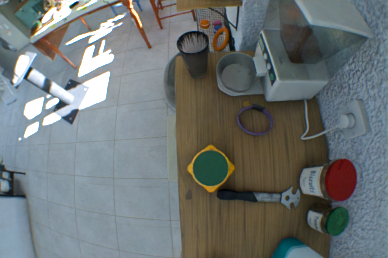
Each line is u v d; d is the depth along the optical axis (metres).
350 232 0.288
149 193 1.267
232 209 0.440
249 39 0.650
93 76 1.666
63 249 1.168
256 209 0.431
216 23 0.949
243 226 0.422
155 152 1.351
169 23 1.738
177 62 0.589
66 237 1.207
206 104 0.532
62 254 1.150
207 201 0.455
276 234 0.401
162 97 1.476
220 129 0.506
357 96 0.302
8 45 2.185
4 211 0.953
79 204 1.295
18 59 0.809
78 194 1.323
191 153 0.497
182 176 0.482
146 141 1.385
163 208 1.223
